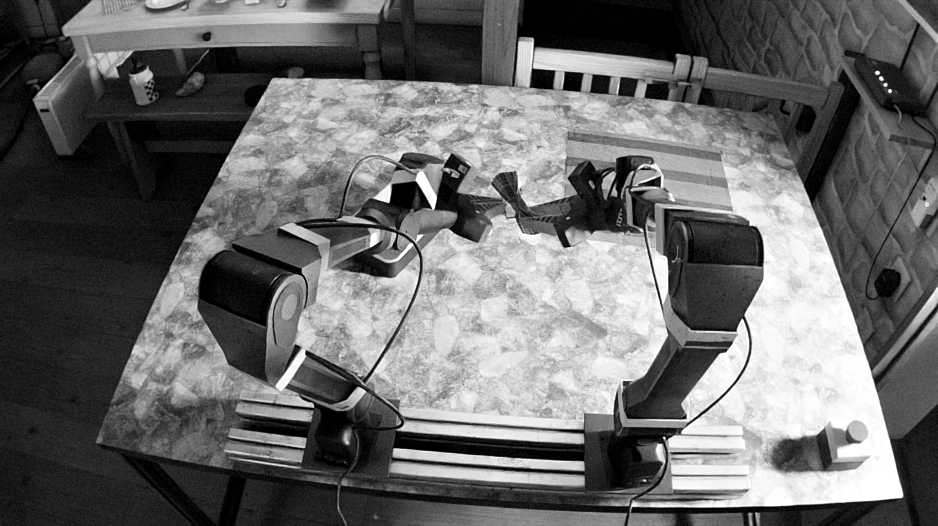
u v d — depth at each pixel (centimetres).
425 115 148.1
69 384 181.5
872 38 147.2
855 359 104.5
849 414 96.9
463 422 91.5
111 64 241.2
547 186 132.3
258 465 88.8
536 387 100.2
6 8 334.1
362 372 101.0
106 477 161.7
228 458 89.6
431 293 112.3
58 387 180.3
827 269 119.3
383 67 308.5
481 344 105.5
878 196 146.6
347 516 161.0
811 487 88.2
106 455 166.5
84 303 204.1
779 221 128.2
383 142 140.7
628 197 80.7
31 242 223.5
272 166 134.6
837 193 170.5
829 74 175.3
